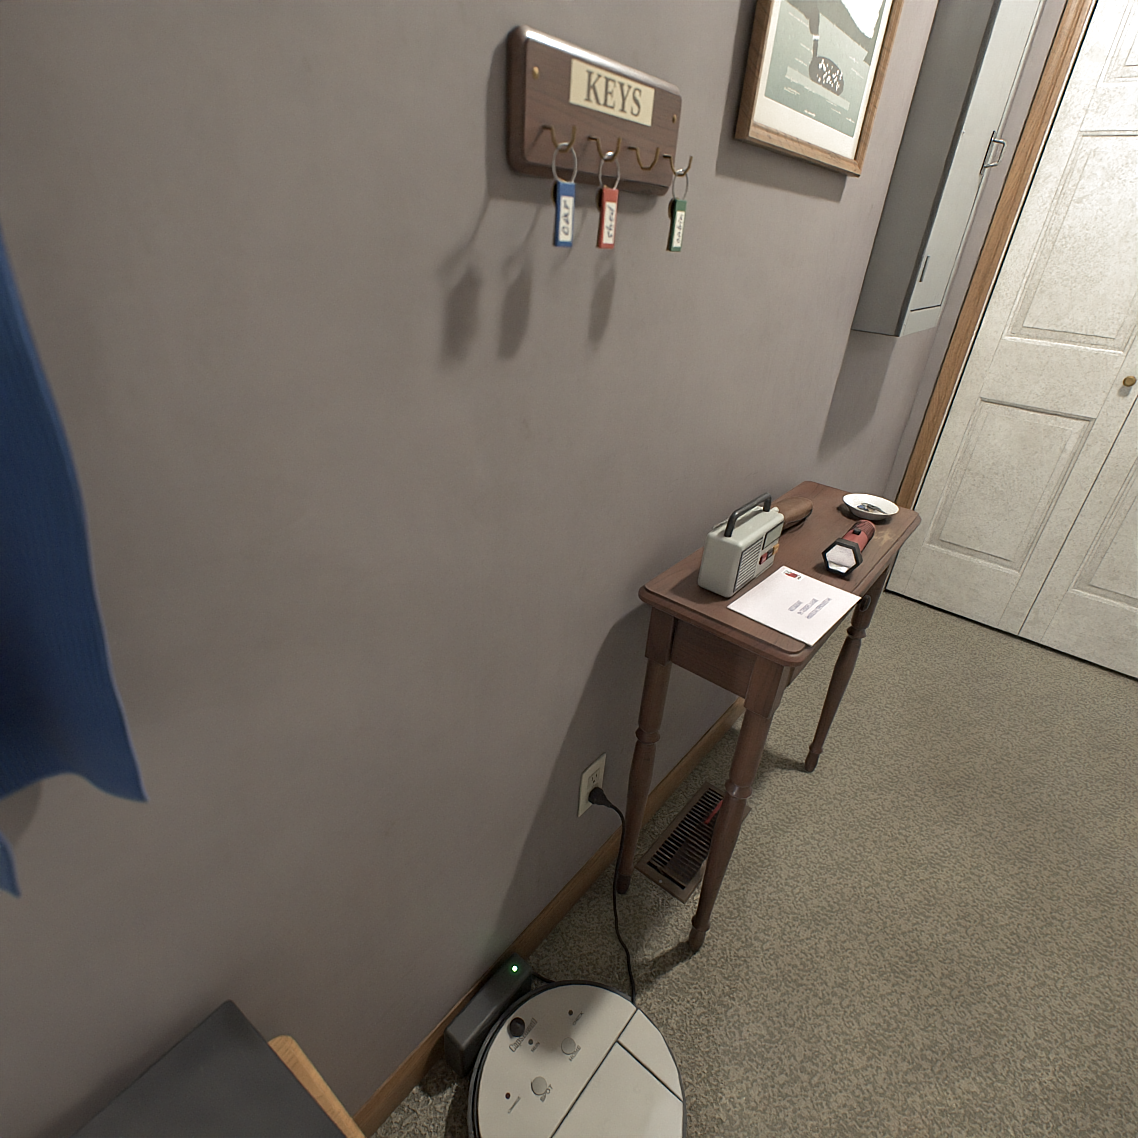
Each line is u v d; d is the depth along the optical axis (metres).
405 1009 0.925
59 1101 0.520
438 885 0.873
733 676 0.955
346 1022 0.814
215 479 0.440
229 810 0.550
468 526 0.661
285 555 0.504
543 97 0.524
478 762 0.841
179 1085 0.542
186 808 0.516
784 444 1.347
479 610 0.726
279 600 0.515
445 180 0.497
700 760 1.687
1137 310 1.854
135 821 0.485
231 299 0.408
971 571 2.367
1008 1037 1.147
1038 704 2.016
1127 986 1.244
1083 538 2.116
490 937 1.067
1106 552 2.092
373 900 0.765
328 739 0.612
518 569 0.757
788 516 1.173
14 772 0.403
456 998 1.048
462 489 0.635
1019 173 1.890
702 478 1.080
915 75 1.187
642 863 1.403
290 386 0.459
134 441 0.393
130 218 0.353
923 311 1.453
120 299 0.362
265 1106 0.533
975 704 1.993
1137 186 1.766
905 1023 1.155
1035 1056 1.122
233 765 0.537
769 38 0.754
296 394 0.464
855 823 1.547
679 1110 0.944
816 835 1.508
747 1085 1.053
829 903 1.354
